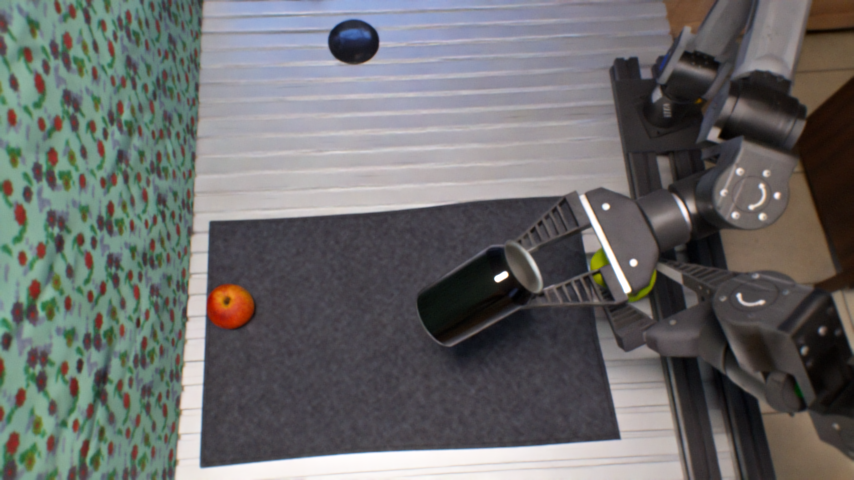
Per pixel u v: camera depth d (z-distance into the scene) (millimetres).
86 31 753
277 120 1167
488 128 1185
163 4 1021
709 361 591
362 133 1176
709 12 924
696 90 1009
